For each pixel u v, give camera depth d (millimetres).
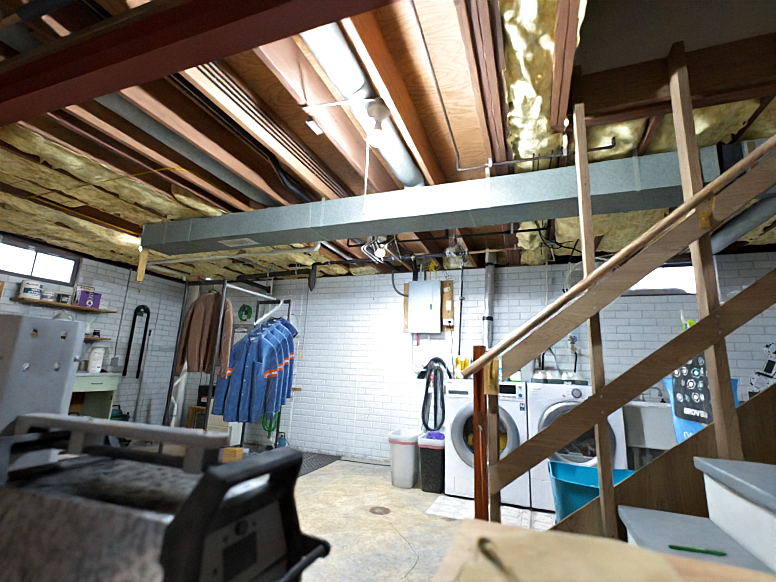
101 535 643
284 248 4081
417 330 4411
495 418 1617
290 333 3738
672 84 1704
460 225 2700
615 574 505
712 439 1423
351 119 2295
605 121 1878
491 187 2407
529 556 543
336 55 1587
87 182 2774
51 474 853
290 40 1728
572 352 3840
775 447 1360
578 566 519
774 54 1618
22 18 1392
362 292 4899
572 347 3809
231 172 2637
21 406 955
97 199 3009
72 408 4477
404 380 4456
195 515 592
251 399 3411
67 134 2310
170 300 5739
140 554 605
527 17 1361
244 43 1269
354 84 1743
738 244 3520
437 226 2733
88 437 868
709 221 1479
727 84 1656
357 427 4544
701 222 1485
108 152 2528
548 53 1543
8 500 744
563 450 3063
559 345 3952
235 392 3402
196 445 745
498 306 4258
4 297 3959
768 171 1448
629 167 2143
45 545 672
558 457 2962
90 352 4691
